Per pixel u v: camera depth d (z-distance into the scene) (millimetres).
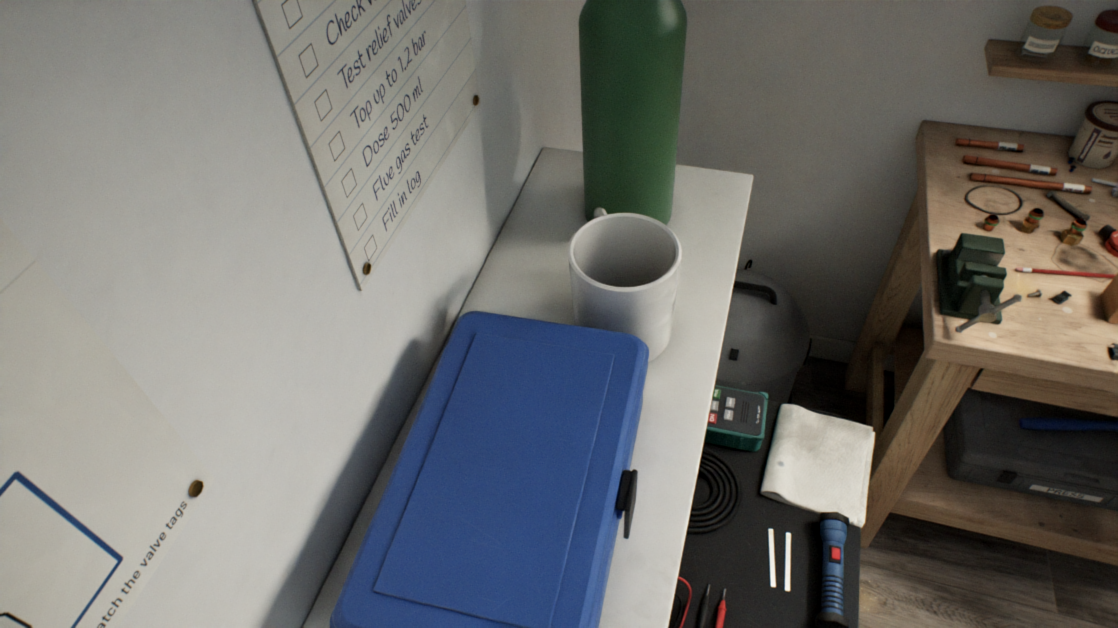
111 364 278
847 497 1094
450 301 610
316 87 371
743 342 1700
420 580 398
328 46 375
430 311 573
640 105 566
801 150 1694
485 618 384
